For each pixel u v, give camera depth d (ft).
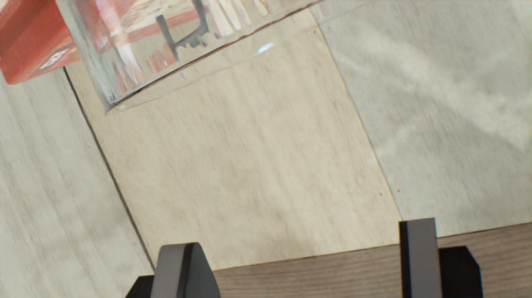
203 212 3.249
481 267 2.122
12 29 1.797
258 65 2.630
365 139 2.344
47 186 3.649
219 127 2.943
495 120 1.920
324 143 2.503
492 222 2.041
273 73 2.583
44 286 3.562
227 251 3.207
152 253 3.746
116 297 3.686
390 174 2.308
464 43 1.916
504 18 1.787
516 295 2.044
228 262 3.231
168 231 3.544
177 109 3.128
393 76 2.161
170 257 0.510
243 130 2.830
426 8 1.976
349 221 2.536
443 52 1.983
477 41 1.880
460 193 2.104
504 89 1.863
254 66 2.649
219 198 3.116
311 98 2.477
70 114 3.754
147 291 0.514
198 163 3.147
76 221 3.675
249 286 3.160
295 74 2.497
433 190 2.185
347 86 2.326
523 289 2.016
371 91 2.252
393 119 2.220
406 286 0.433
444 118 2.061
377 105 2.253
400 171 2.269
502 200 1.987
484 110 1.938
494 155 1.961
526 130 1.848
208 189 3.157
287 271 2.912
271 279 3.016
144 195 3.603
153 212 3.593
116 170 3.735
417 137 2.167
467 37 1.901
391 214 2.363
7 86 3.657
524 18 1.739
